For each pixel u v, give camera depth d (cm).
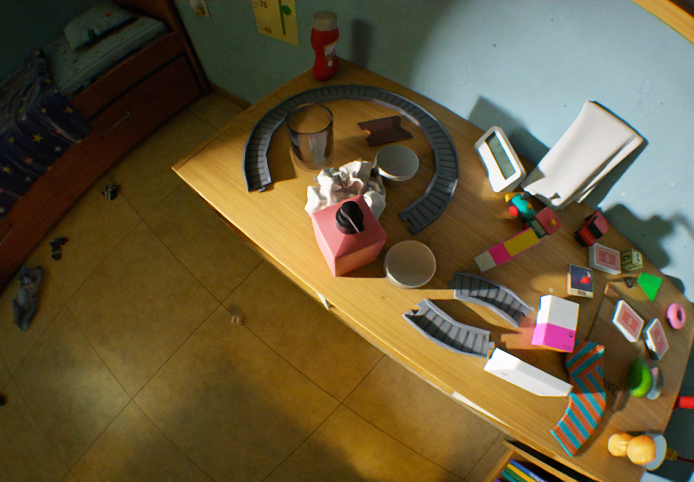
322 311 102.1
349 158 56.2
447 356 42.2
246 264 108.1
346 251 35.6
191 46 115.8
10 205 80.9
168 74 115.0
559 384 33.1
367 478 78.0
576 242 50.4
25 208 89.9
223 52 103.9
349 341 98.1
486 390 39.8
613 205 49.0
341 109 61.6
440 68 54.8
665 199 37.8
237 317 96.4
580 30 29.8
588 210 53.6
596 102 37.0
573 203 54.1
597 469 32.0
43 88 75.0
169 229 112.8
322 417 87.2
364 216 37.1
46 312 94.5
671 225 39.7
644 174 38.6
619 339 41.8
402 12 48.1
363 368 94.4
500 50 42.5
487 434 83.9
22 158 76.2
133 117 115.5
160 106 124.5
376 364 95.0
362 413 88.0
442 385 63.6
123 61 94.0
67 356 88.1
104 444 75.3
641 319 41.7
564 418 36.6
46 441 70.8
